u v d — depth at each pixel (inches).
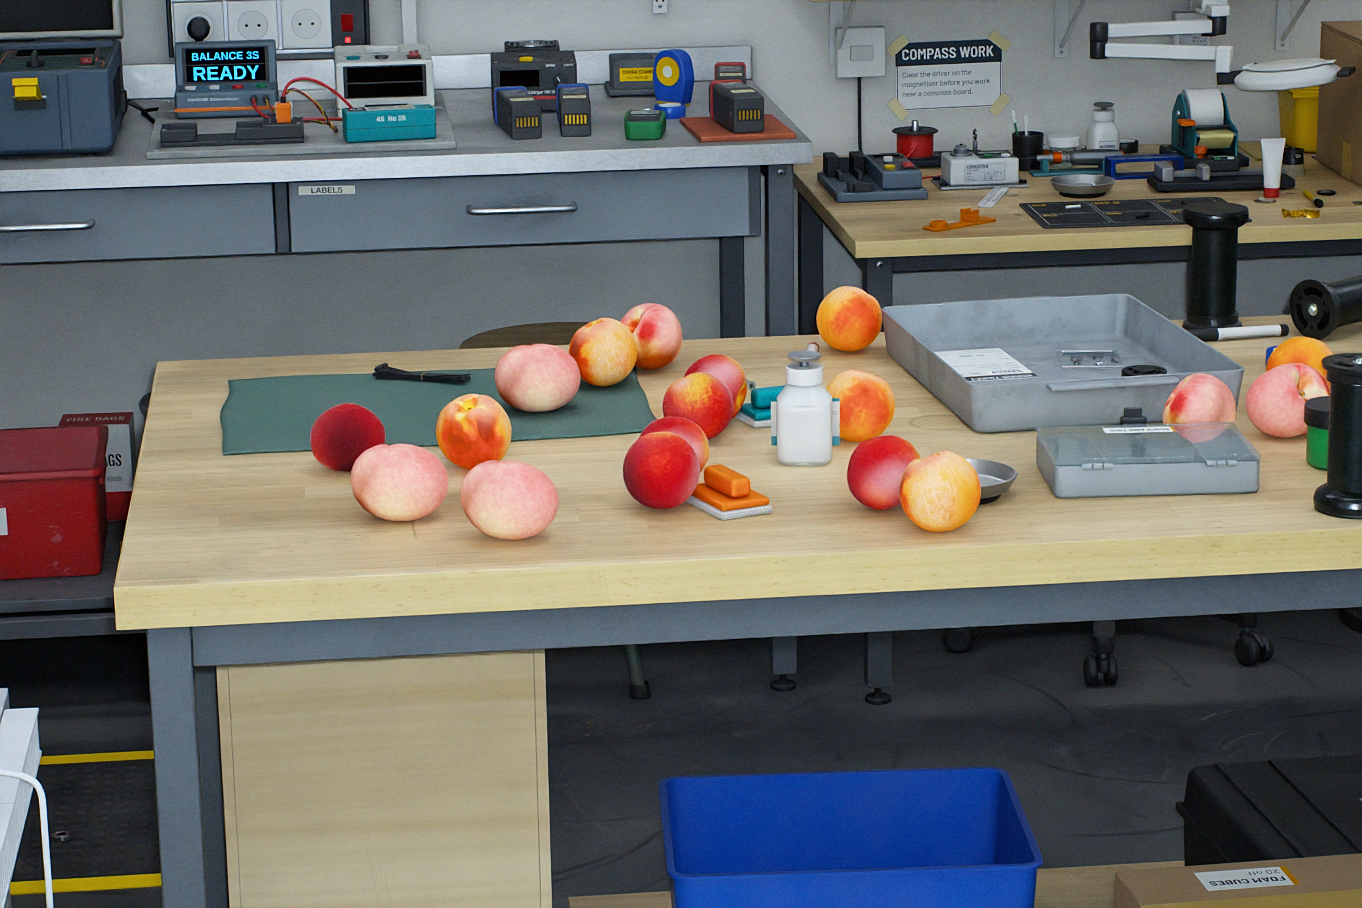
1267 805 144.02
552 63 205.62
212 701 147.87
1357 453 118.36
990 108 222.76
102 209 190.93
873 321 145.19
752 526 118.96
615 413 135.49
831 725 197.72
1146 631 214.73
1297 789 145.69
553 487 117.26
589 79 218.32
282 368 145.00
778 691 204.05
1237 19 223.26
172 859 116.54
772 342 148.55
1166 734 195.23
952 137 223.03
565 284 222.49
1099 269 226.67
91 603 199.38
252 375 143.76
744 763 191.48
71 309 218.96
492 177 193.15
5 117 191.13
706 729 197.37
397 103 202.21
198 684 147.58
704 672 207.91
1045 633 214.65
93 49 201.80
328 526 119.85
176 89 204.48
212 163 189.83
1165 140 224.86
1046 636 214.03
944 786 148.74
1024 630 215.35
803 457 126.91
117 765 192.47
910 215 200.01
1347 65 208.48
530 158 191.93
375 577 113.71
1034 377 140.28
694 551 115.93
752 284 224.04
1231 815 143.05
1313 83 203.06
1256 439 130.08
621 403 137.11
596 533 118.38
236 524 120.31
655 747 194.40
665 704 201.98
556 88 202.14
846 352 146.33
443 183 192.90
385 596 113.93
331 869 133.04
